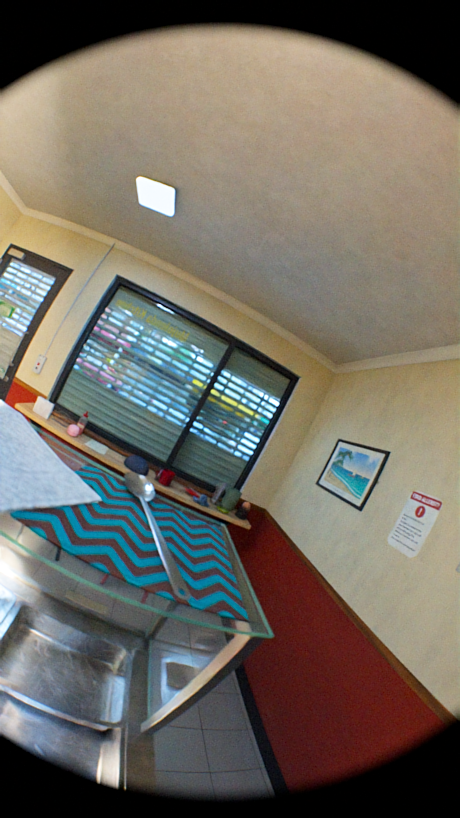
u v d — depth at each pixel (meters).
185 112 0.563
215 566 0.373
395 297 1.084
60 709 0.213
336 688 0.683
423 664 0.468
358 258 1.002
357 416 1.776
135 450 2.160
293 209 0.924
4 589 0.417
